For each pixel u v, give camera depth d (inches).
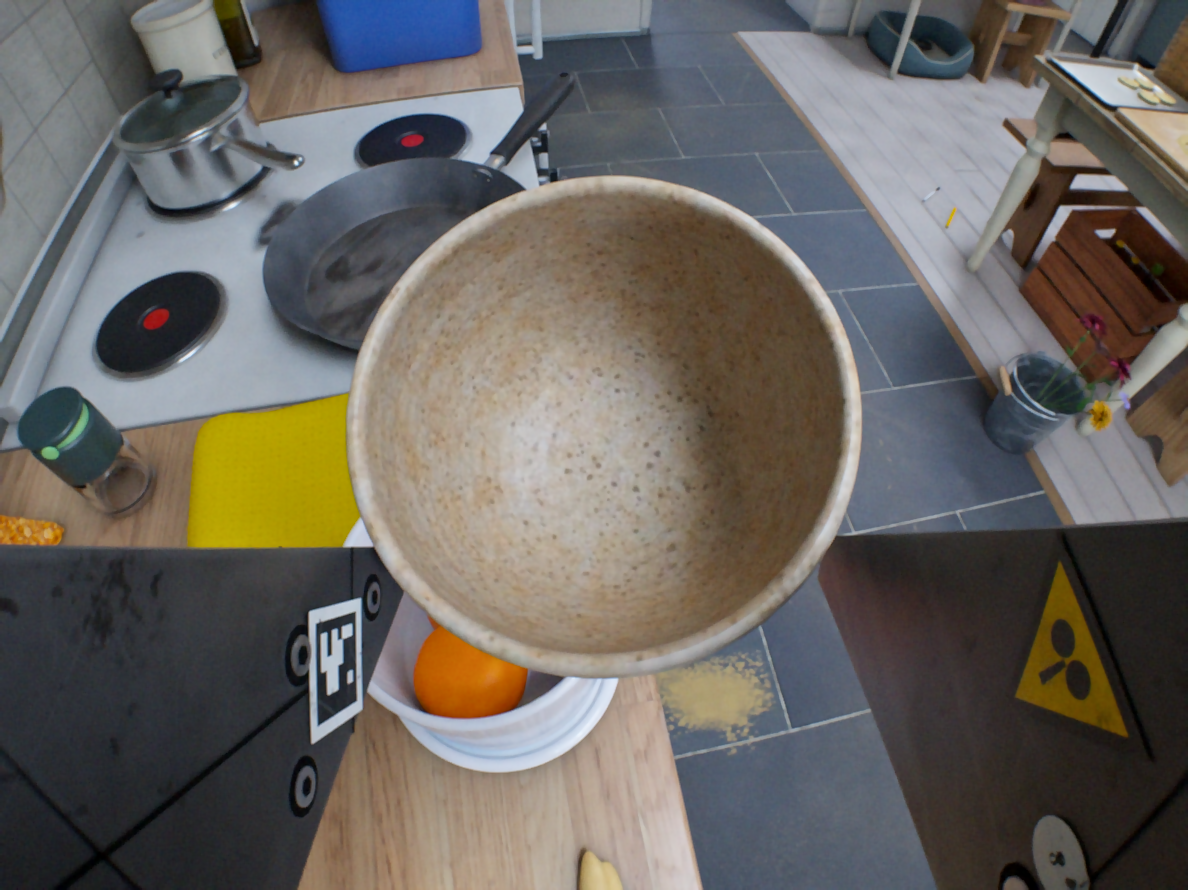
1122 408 66.85
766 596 3.57
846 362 3.86
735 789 45.70
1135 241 68.48
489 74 35.61
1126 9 123.85
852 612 4.05
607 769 15.31
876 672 3.62
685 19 124.45
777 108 102.48
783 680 50.44
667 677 50.68
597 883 13.30
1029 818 2.03
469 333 5.41
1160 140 46.48
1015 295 77.25
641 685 16.53
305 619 3.23
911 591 3.18
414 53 36.16
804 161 93.05
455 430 5.61
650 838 14.38
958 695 2.65
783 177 90.31
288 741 2.92
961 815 2.53
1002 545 2.35
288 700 2.97
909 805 3.06
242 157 27.91
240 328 23.96
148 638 2.01
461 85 34.84
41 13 23.92
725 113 100.82
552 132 96.44
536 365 6.06
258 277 25.65
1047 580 2.04
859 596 3.93
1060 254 69.39
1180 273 63.00
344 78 35.85
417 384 5.05
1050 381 59.95
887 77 112.20
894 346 71.44
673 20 123.93
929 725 2.91
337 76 36.06
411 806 14.70
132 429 21.40
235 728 2.49
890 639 3.43
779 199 87.10
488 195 26.56
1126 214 67.78
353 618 3.83
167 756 2.02
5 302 22.10
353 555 3.92
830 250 80.95
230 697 2.48
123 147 24.88
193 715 2.21
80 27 27.04
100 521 18.92
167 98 25.70
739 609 3.62
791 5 131.44
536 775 15.21
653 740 15.72
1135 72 57.49
